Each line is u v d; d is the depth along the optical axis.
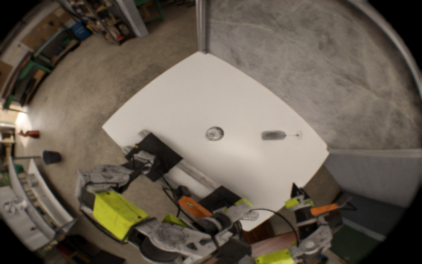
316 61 0.283
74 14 0.848
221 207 0.459
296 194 0.249
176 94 0.634
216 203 0.514
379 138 0.219
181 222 0.154
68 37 1.297
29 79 1.236
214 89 0.638
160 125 0.615
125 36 1.477
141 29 1.395
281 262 0.093
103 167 0.208
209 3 0.283
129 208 0.135
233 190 0.575
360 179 0.730
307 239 0.121
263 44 0.380
